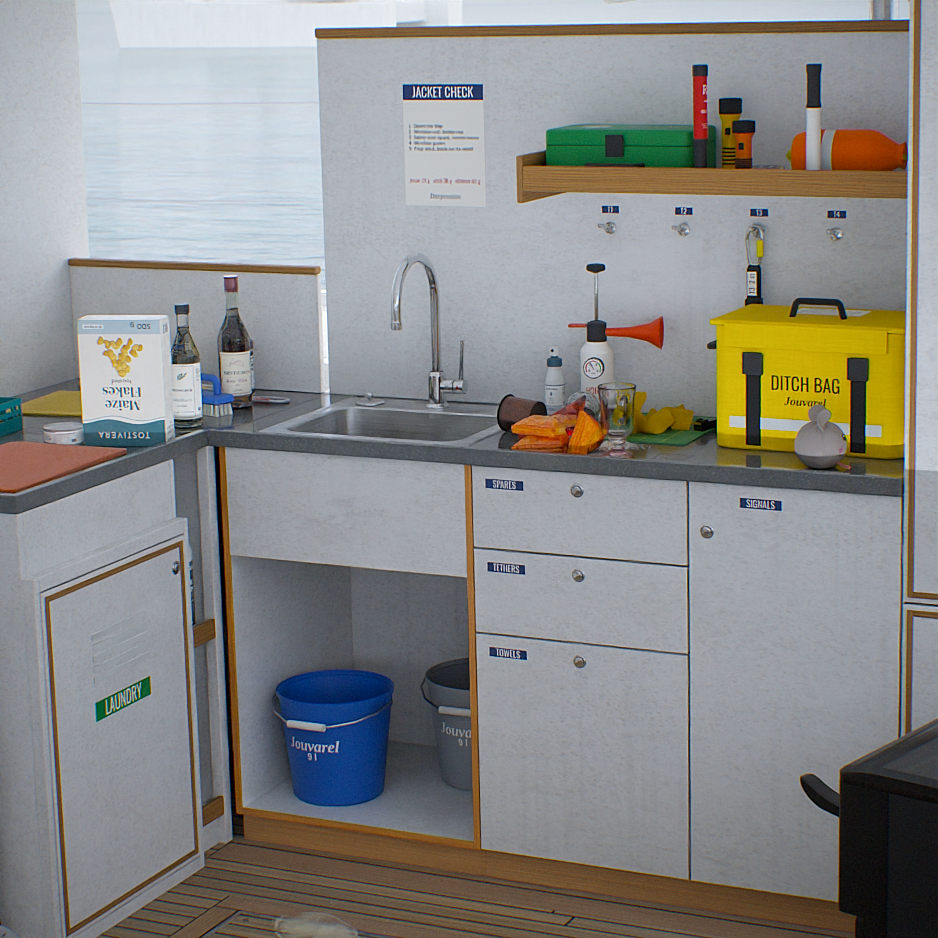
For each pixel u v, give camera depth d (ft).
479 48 17.158
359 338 18.044
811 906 15.494
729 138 16.172
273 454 16.531
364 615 18.536
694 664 15.426
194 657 17.151
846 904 12.945
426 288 17.713
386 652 18.512
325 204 17.954
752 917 15.697
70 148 19.027
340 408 17.604
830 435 14.986
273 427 16.907
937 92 14.033
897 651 14.800
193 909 16.085
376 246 17.831
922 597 14.652
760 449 15.716
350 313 18.037
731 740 15.413
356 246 17.905
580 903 16.014
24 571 14.825
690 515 15.240
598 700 15.782
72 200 19.097
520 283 17.368
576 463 15.478
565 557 15.690
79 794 15.364
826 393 15.421
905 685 14.819
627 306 17.033
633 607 15.540
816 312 15.845
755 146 16.391
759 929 15.498
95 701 15.466
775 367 15.553
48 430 16.437
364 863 16.845
